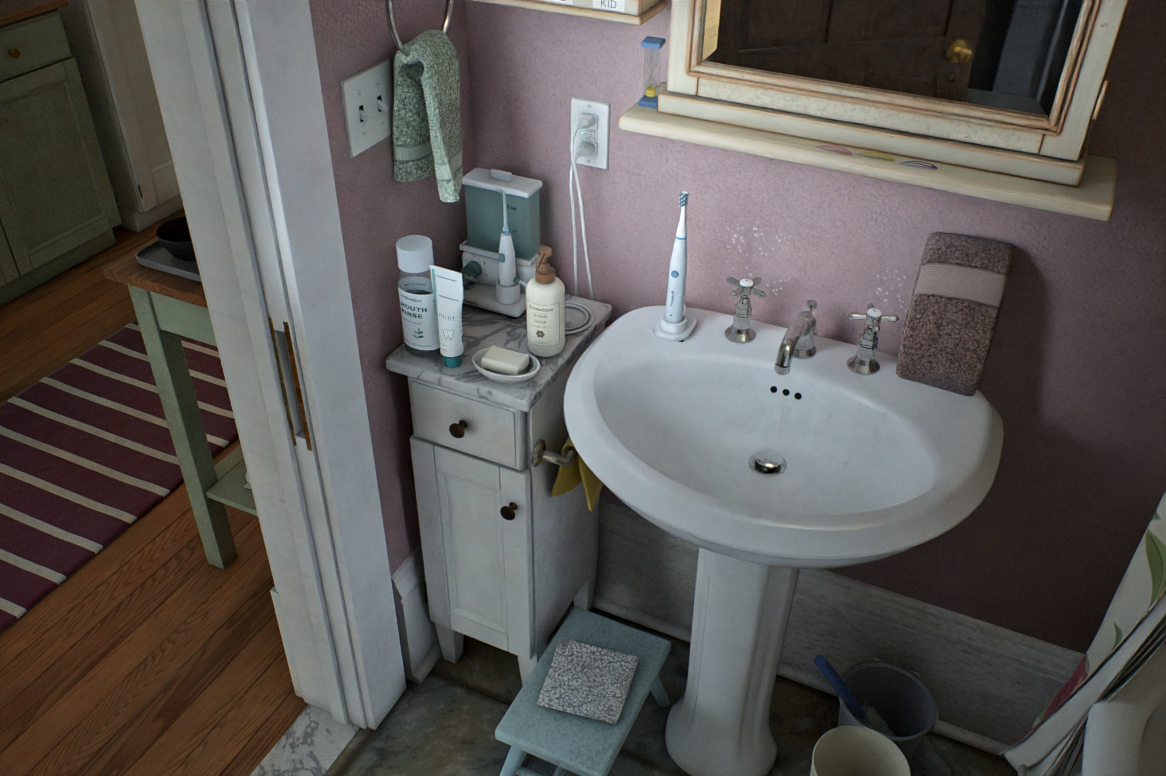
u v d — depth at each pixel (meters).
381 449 1.782
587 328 1.747
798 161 1.373
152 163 3.624
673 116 1.458
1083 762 1.307
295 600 1.860
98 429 2.765
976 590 1.841
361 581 1.799
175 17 1.237
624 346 1.635
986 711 1.958
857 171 1.344
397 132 1.545
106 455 2.676
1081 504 1.655
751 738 1.894
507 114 1.733
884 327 1.639
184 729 2.004
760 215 1.628
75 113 3.284
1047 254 1.464
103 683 2.092
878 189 1.521
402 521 1.925
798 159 1.371
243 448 1.684
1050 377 1.562
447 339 1.607
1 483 2.580
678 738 1.947
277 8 1.236
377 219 1.585
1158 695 1.379
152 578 2.331
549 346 1.655
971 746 2.001
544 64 1.652
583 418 1.482
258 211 1.356
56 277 3.446
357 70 1.442
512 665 2.144
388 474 1.828
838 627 2.009
